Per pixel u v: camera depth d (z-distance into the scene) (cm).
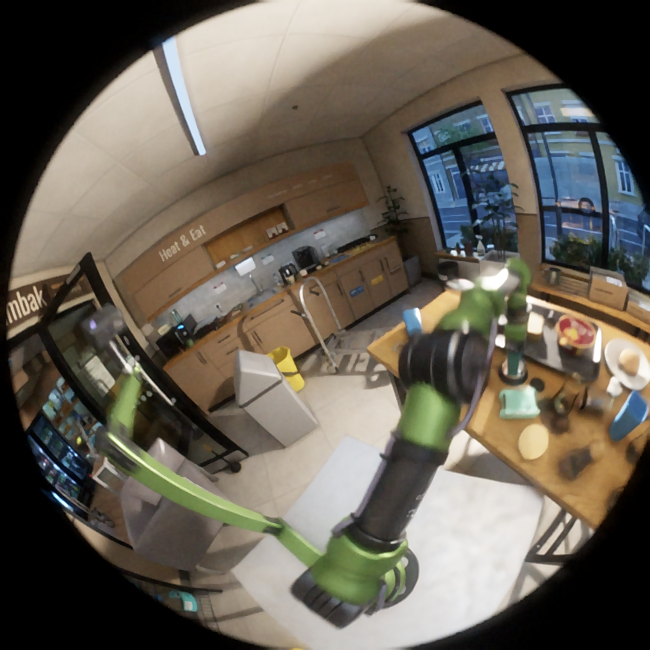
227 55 29.3
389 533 11.0
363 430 143.4
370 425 145.0
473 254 217.3
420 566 18.0
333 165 219.9
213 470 139.5
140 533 34.2
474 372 14.3
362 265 248.4
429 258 289.8
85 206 54.6
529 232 130.9
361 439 137.2
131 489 62.1
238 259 215.5
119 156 49.0
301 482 119.8
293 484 119.7
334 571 9.7
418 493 12.3
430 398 15.0
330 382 203.9
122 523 68.7
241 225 223.6
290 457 142.0
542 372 33.9
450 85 86.7
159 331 190.1
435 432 13.7
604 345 24.0
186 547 46.5
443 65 59.9
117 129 29.2
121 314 25.5
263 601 13.9
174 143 80.9
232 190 202.8
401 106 148.2
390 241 251.0
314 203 229.6
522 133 78.1
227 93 61.8
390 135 197.7
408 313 70.7
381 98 125.9
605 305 63.7
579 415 20.0
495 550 13.8
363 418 153.0
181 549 43.2
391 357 64.4
